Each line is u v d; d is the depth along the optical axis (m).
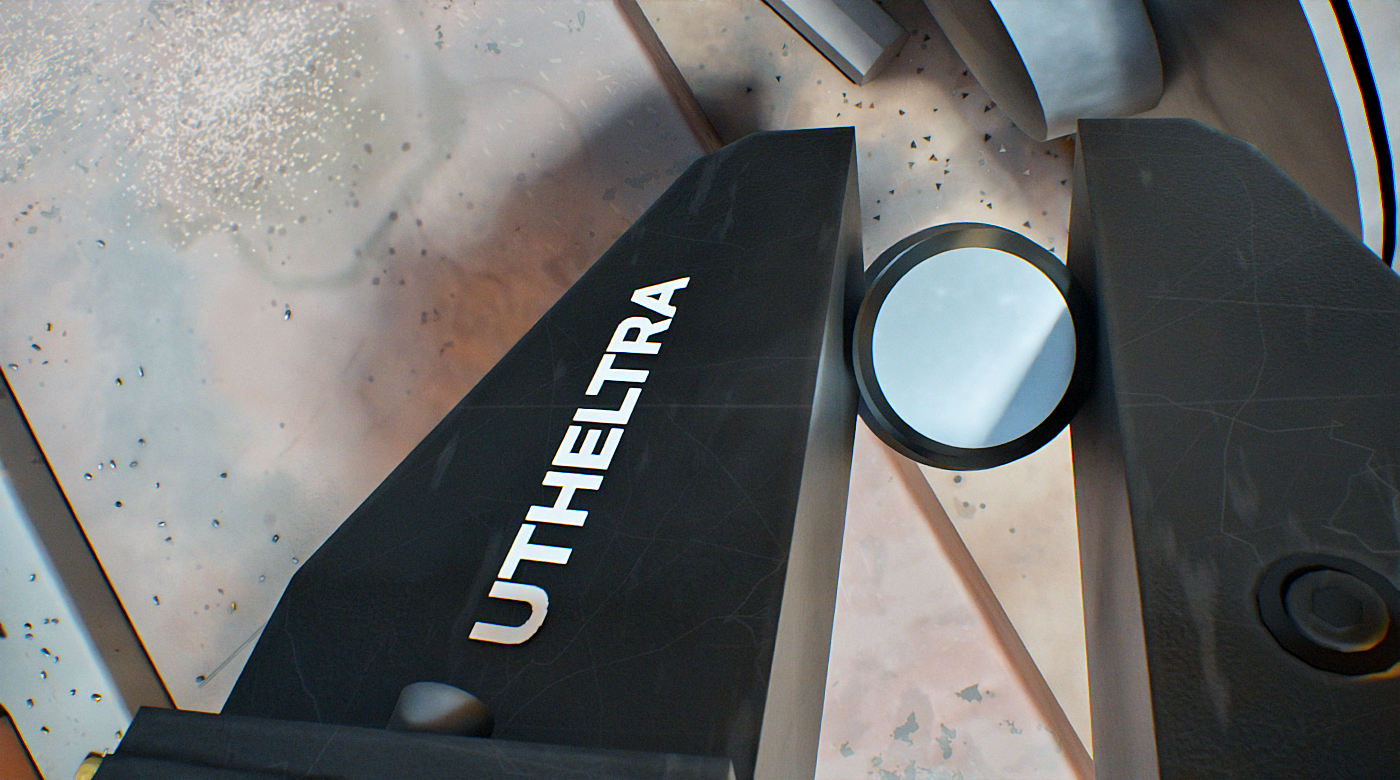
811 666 0.082
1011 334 0.089
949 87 0.318
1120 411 0.074
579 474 0.079
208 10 0.305
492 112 0.287
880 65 0.314
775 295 0.090
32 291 0.323
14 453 0.314
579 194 0.282
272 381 0.305
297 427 0.304
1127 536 0.069
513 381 0.088
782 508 0.073
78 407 0.321
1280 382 0.074
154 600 0.317
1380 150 0.135
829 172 0.102
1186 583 0.064
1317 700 0.057
